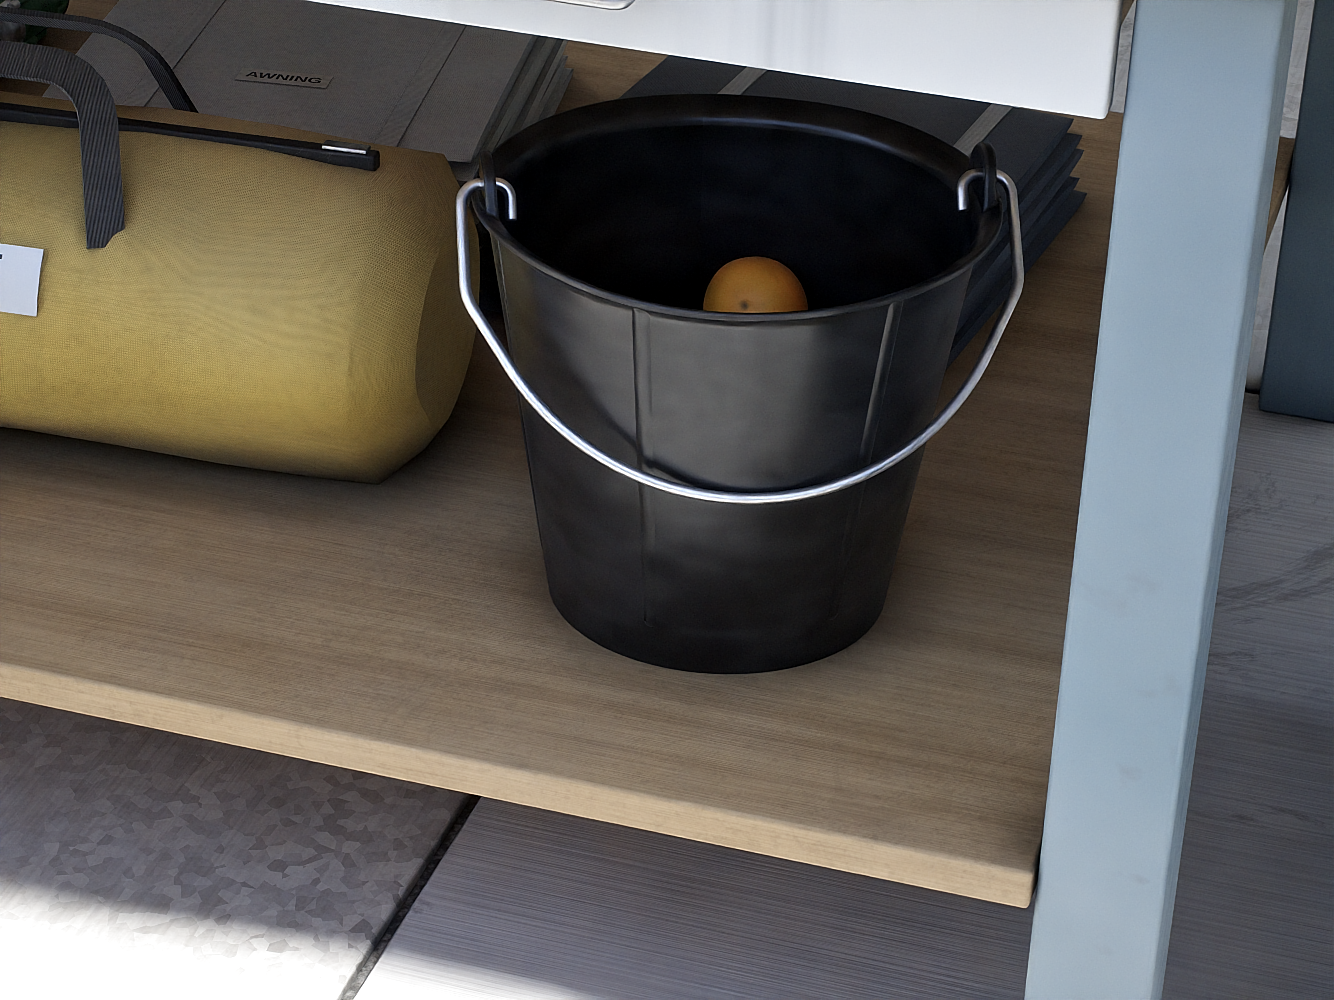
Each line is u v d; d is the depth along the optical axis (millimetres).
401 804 2257
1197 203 1639
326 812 2245
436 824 2238
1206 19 1595
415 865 2197
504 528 2152
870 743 1951
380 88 2531
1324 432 2772
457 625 2047
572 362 1914
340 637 2030
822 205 2104
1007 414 2314
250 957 2105
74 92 2120
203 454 2175
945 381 2354
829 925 2156
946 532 2169
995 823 1885
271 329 2090
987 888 1857
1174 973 2126
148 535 2128
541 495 2021
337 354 2081
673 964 2115
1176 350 1679
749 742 1947
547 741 1940
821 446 1917
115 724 2328
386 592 2078
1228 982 2120
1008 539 2164
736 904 2172
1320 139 2674
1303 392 2779
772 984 2101
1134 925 1846
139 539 2123
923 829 1877
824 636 2017
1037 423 2304
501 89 2538
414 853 2208
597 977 2100
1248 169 1623
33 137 2175
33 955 2099
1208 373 1679
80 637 2019
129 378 2129
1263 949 2151
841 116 2087
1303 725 2383
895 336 1892
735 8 1658
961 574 2123
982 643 2052
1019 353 2396
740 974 2108
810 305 2127
